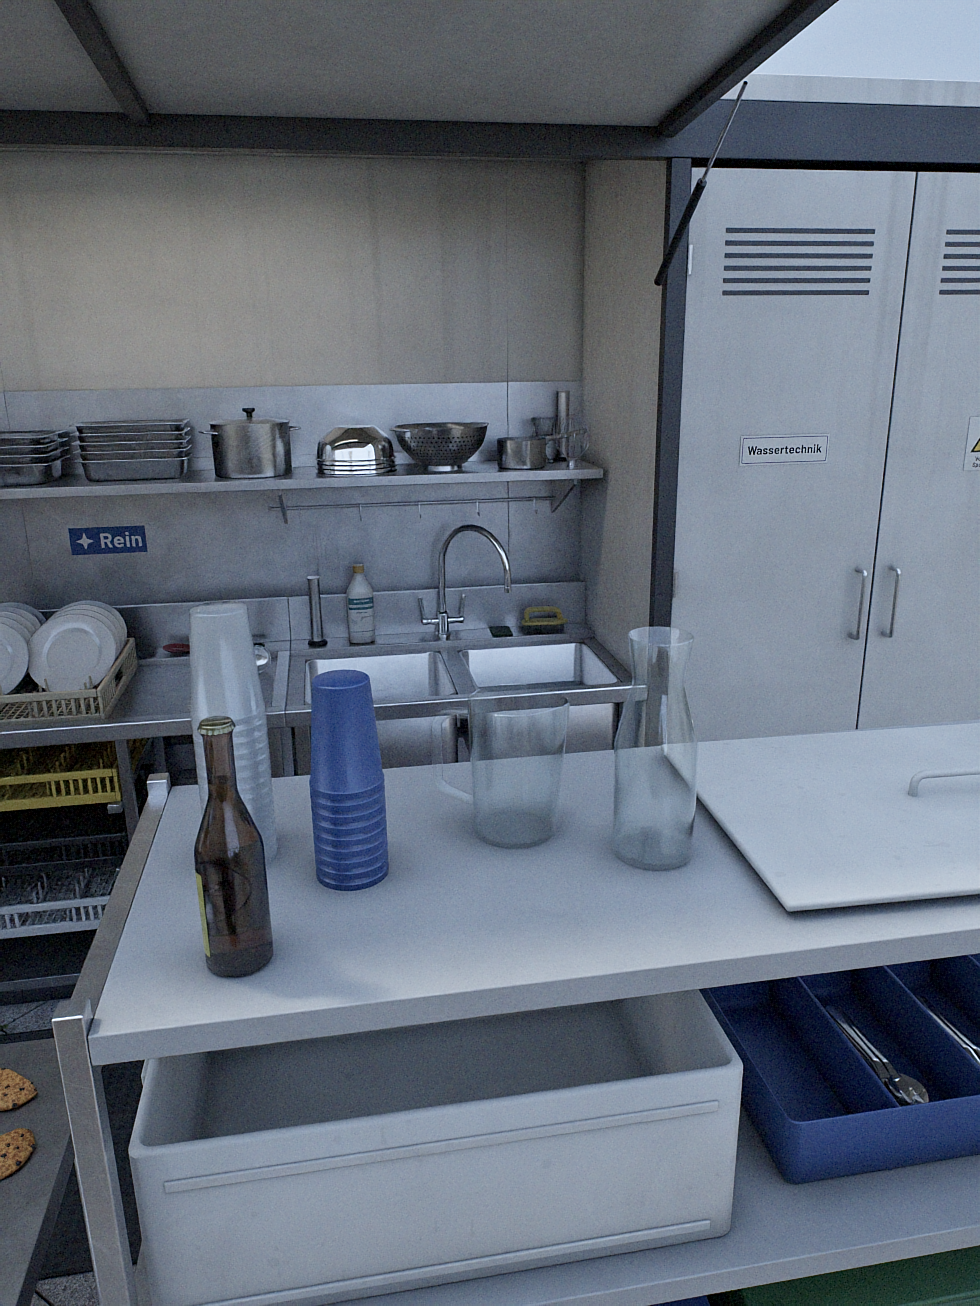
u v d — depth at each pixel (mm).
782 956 873
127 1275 856
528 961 863
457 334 3128
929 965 1413
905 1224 1027
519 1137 921
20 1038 2628
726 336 2481
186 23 1644
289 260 2977
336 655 3122
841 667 2825
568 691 2710
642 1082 936
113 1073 2494
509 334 3157
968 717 2954
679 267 2402
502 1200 945
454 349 3140
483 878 1001
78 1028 771
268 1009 804
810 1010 1252
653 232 2481
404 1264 947
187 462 3083
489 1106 910
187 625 3152
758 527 2651
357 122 2184
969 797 1126
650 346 2557
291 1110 1183
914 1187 1072
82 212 2842
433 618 3243
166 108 2073
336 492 3204
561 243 3102
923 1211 1042
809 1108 1180
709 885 982
